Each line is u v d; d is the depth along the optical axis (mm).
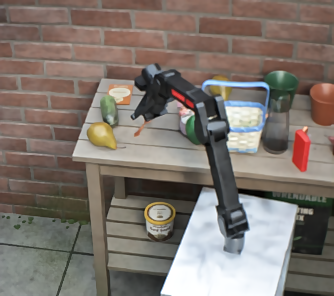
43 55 2889
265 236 2327
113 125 2630
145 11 2648
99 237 2820
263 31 2569
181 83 2258
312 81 2645
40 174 3312
